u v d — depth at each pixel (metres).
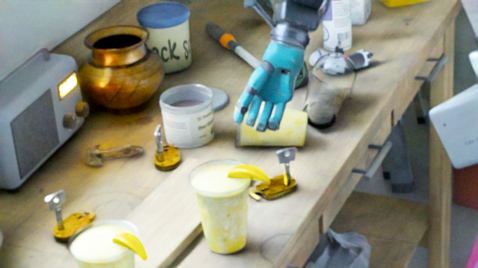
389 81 2.043
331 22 2.169
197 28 2.366
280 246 1.566
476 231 3.142
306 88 2.044
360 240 2.710
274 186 1.698
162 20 2.099
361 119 1.910
